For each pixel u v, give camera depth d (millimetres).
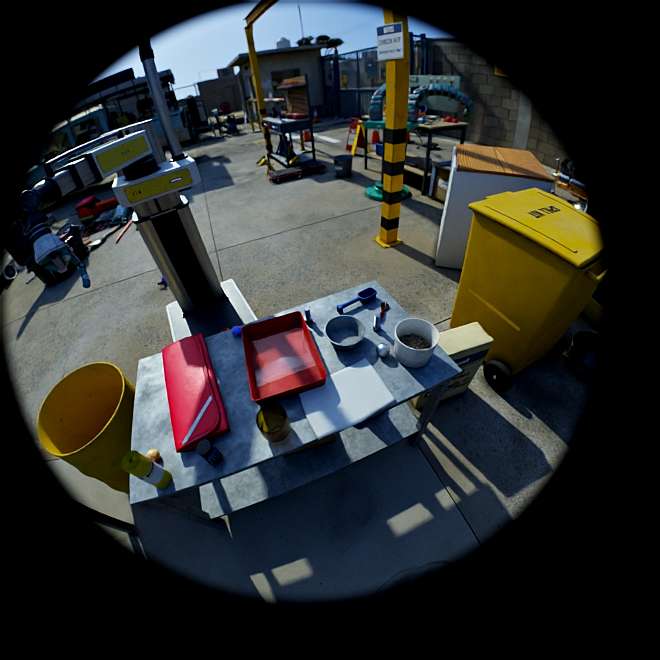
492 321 1228
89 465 768
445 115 5512
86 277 658
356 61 7196
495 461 1047
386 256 2314
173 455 666
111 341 1926
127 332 1981
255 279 2294
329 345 885
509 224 953
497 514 885
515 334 1114
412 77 3226
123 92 4912
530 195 1126
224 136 9529
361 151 5202
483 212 1049
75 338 2003
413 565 818
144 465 532
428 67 5318
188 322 1606
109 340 1937
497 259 1082
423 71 5405
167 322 2012
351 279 2132
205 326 1562
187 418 709
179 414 722
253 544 945
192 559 903
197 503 1077
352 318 899
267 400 728
